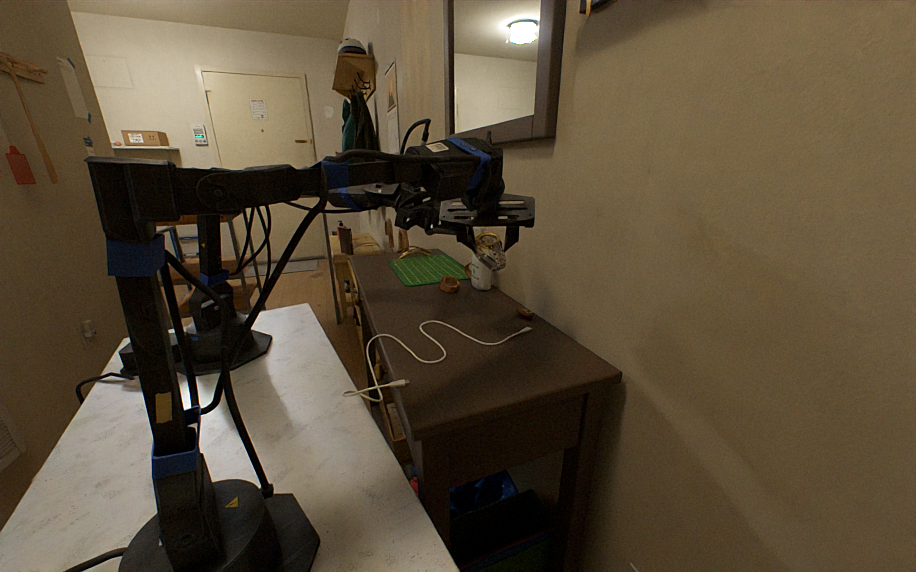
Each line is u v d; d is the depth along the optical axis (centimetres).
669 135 43.6
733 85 36.4
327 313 274.0
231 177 25.5
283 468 52.6
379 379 66.7
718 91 37.8
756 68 34.3
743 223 37.1
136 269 25.8
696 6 38.8
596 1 49.9
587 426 57.2
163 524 28.8
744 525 40.9
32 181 136.4
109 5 291.2
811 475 34.2
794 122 32.2
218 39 340.9
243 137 371.2
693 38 39.5
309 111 385.2
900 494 28.7
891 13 26.1
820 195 31.1
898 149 26.6
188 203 24.9
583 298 62.4
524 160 74.7
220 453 55.5
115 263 25.1
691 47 39.8
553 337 64.9
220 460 54.1
